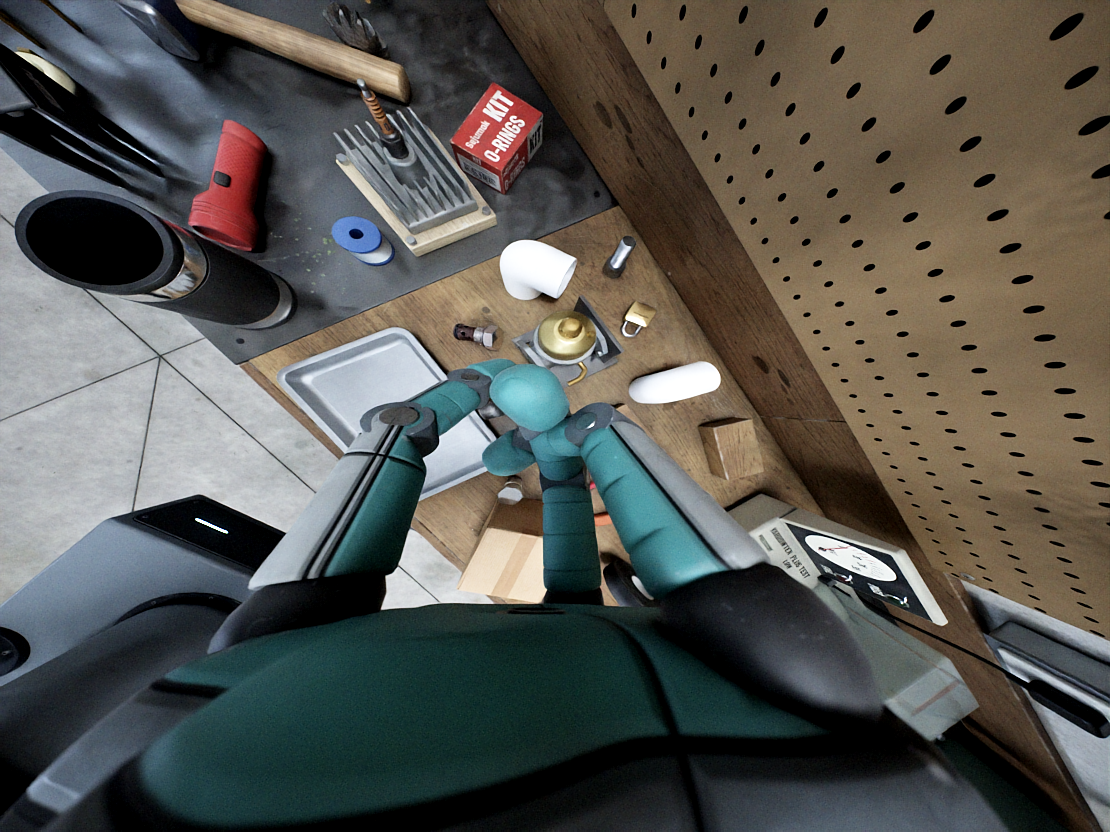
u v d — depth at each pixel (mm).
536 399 59
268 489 1116
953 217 141
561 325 217
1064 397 152
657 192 289
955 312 163
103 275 218
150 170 264
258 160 274
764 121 173
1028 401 164
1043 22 97
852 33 128
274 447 1103
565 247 343
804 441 369
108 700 216
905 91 127
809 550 351
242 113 280
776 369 324
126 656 232
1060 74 101
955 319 165
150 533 284
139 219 212
